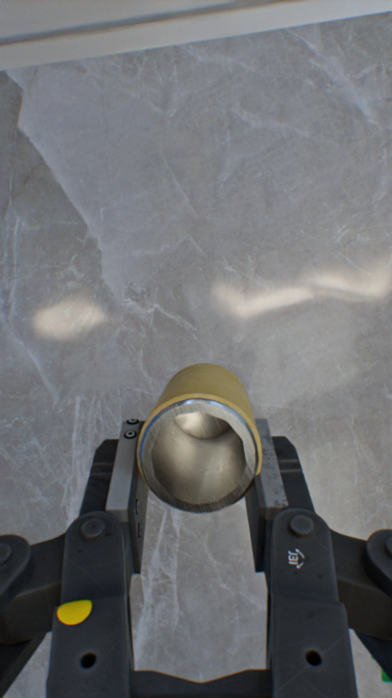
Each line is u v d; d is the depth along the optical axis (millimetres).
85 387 525
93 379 523
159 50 494
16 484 539
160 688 80
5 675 100
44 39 515
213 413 118
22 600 100
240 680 81
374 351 497
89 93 502
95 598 92
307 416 507
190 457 153
